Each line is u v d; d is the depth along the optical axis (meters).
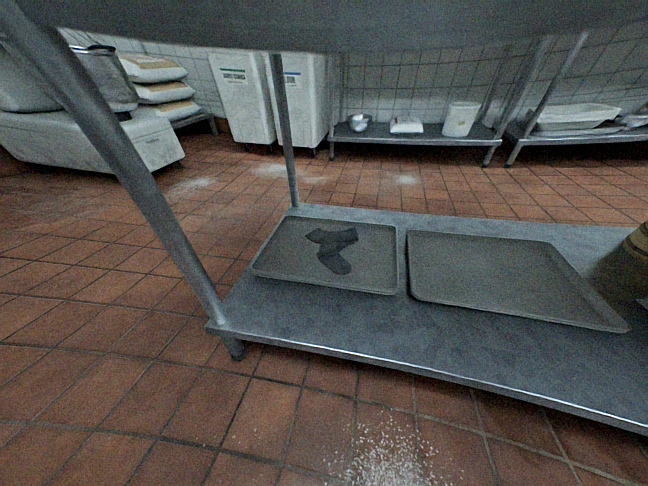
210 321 0.630
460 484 0.556
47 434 0.647
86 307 0.921
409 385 0.694
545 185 1.670
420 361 0.546
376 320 0.627
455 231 0.937
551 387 0.517
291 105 1.887
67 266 1.087
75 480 0.583
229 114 2.032
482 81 2.080
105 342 0.814
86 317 0.889
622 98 2.053
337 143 2.529
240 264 1.088
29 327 0.869
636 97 2.045
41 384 0.732
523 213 1.408
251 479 0.558
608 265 0.790
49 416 0.674
